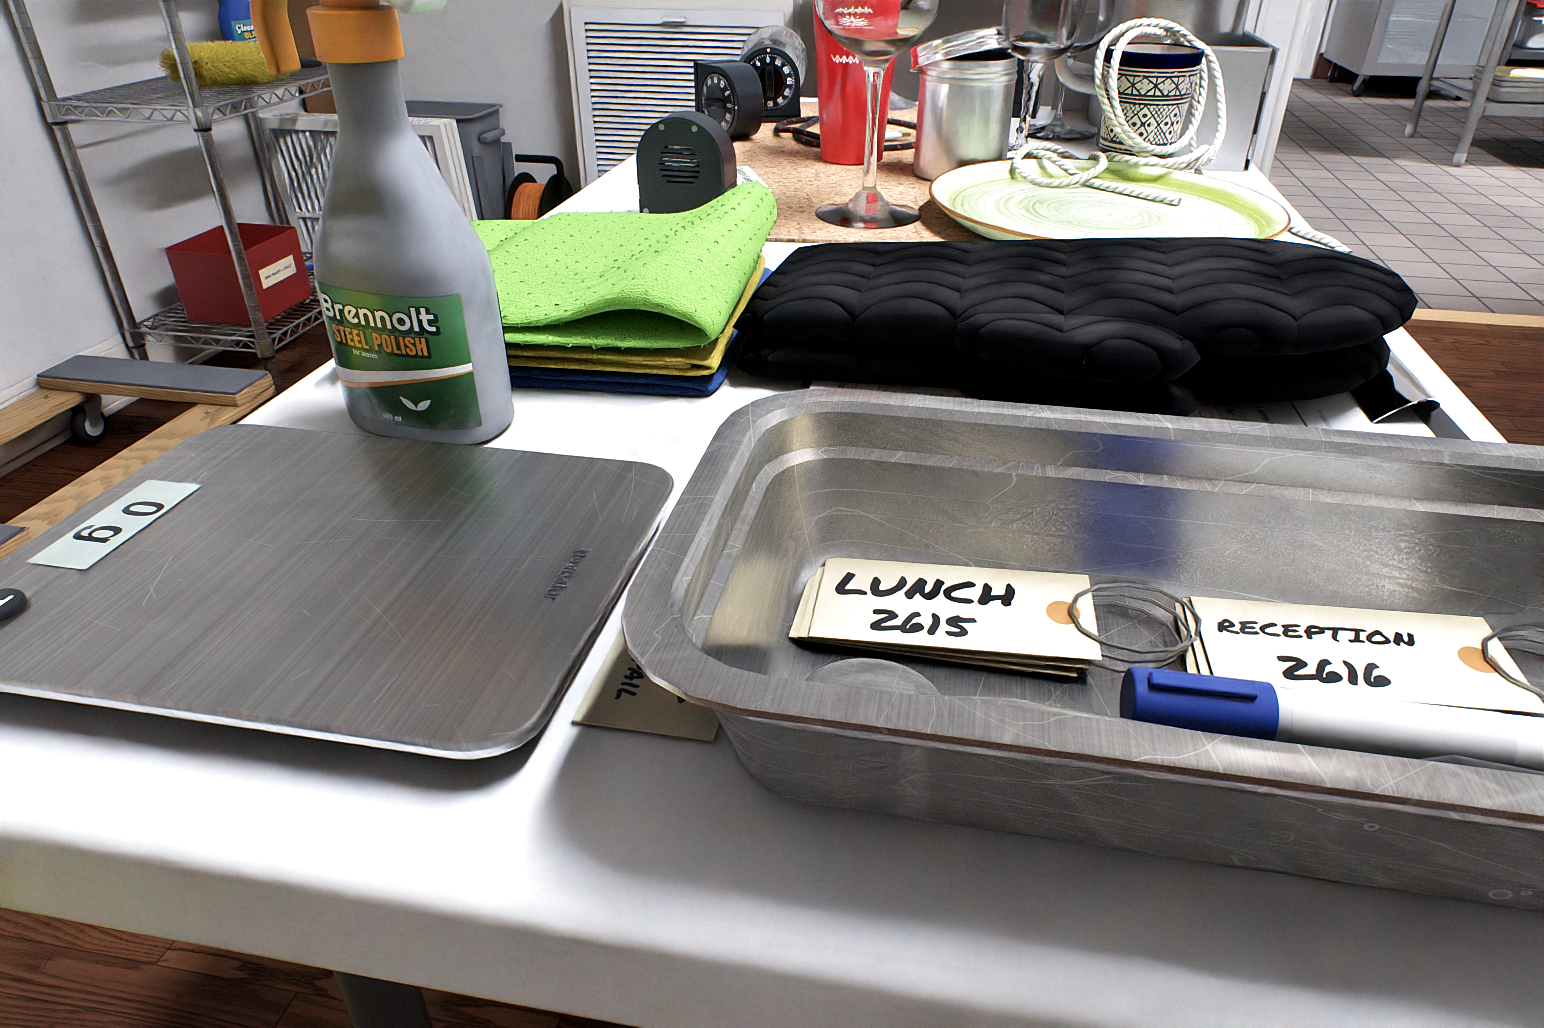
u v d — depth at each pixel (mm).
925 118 878
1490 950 246
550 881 262
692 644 245
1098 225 755
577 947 255
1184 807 242
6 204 1907
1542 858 230
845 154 945
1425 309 2761
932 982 240
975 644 330
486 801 285
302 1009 1015
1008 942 247
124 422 2142
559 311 505
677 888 260
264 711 290
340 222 424
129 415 2171
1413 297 478
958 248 564
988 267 531
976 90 846
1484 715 285
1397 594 347
